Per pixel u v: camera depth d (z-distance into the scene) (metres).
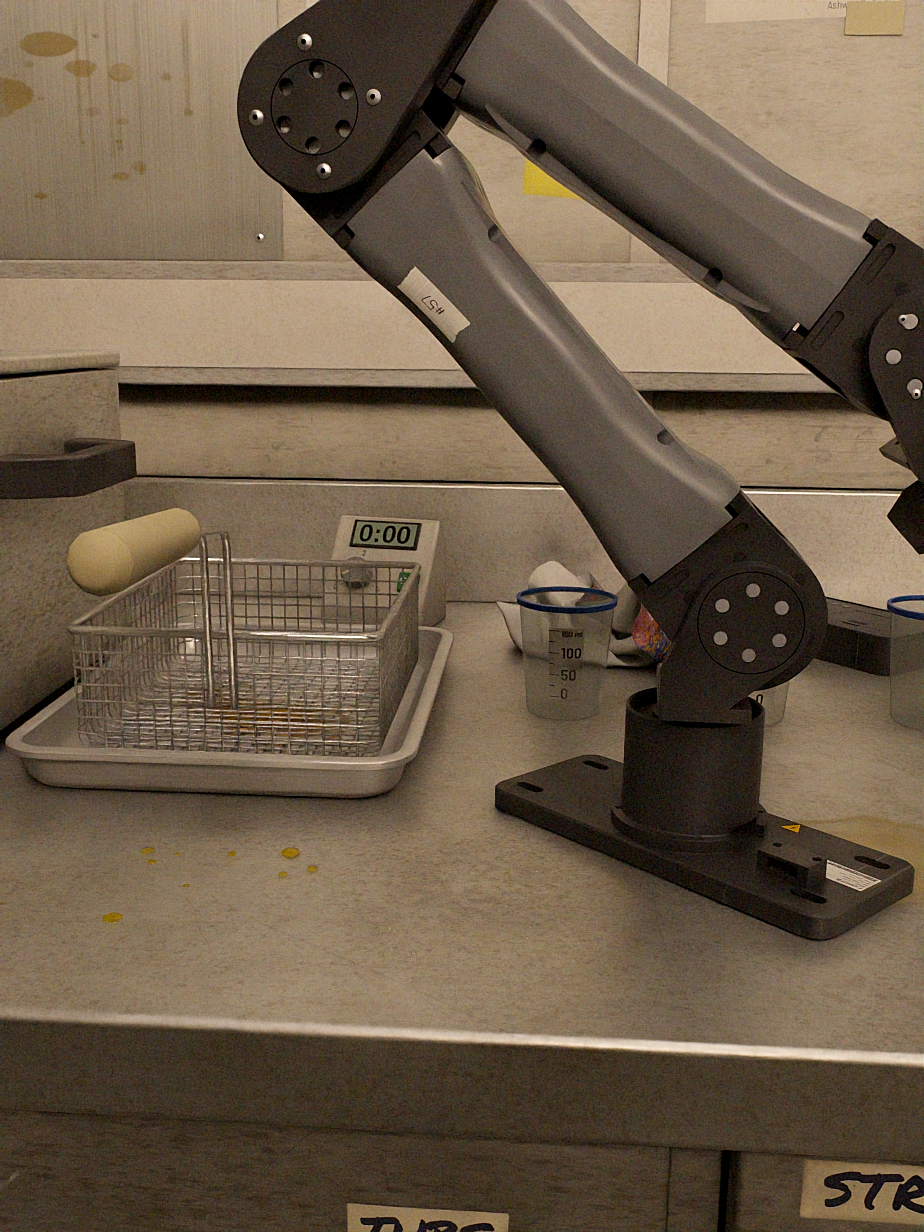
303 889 0.515
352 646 0.861
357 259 0.499
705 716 0.509
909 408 0.470
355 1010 0.424
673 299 0.980
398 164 0.485
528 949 0.467
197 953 0.462
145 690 0.782
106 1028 0.420
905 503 0.511
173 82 1.005
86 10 0.997
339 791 0.607
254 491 1.047
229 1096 0.423
